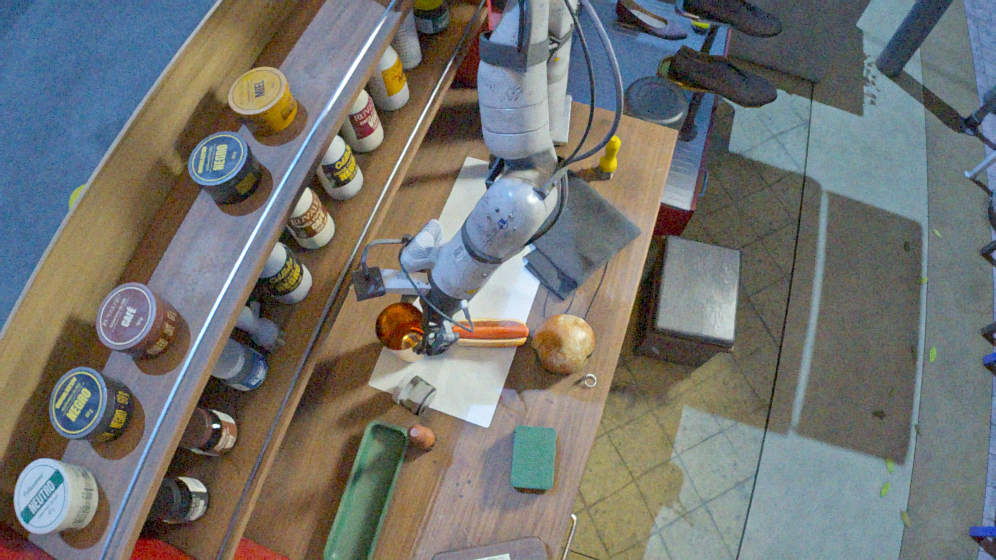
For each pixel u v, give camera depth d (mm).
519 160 621
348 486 842
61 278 450
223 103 599
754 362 1692
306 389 924
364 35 636
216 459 664
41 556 408
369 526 836
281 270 666
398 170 820
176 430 465
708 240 1855
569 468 870
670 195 1534
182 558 596
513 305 973
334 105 596
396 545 828
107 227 489
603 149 1096
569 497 853
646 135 1108
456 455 880
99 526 430
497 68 512
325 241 767
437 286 722
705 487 1554
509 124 540
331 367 938
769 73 2137
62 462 422
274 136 582
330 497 856
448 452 882
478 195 1058
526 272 997
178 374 484
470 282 700
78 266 466
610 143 974
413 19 817
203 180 514
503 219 587
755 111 2062
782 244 1845
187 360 464
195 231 540
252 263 525
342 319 970
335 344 953
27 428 444
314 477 868
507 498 854
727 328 1415
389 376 930
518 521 840
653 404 1651
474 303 975
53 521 392
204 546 623
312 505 851
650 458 1591
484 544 794
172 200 555
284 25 648
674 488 1556
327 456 881
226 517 637
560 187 635
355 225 787
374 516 842
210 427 608
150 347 470
